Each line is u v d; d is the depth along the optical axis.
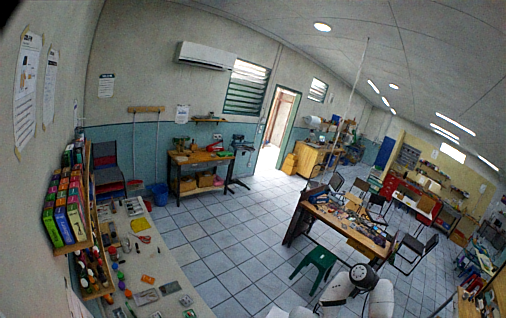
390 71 2.699
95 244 0.616
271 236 2.840
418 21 0.940
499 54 0.501
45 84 0.262
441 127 5.015
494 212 5.069
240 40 2.570
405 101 4.435
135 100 1.966
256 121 3.795
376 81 3.863
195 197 3.159
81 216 0.421
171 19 1.667
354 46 2.296
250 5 1.750
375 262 1.890
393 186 5.210
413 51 1.548
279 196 3.988
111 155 1.957
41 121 0.293
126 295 0.752
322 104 5.221
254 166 4.436
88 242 0.417
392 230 3.937
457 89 1.725
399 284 2.430
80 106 1.211
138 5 1.230
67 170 0.478
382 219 3.242
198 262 2.056
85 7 0.372
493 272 1.785
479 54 0.734
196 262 2.046
